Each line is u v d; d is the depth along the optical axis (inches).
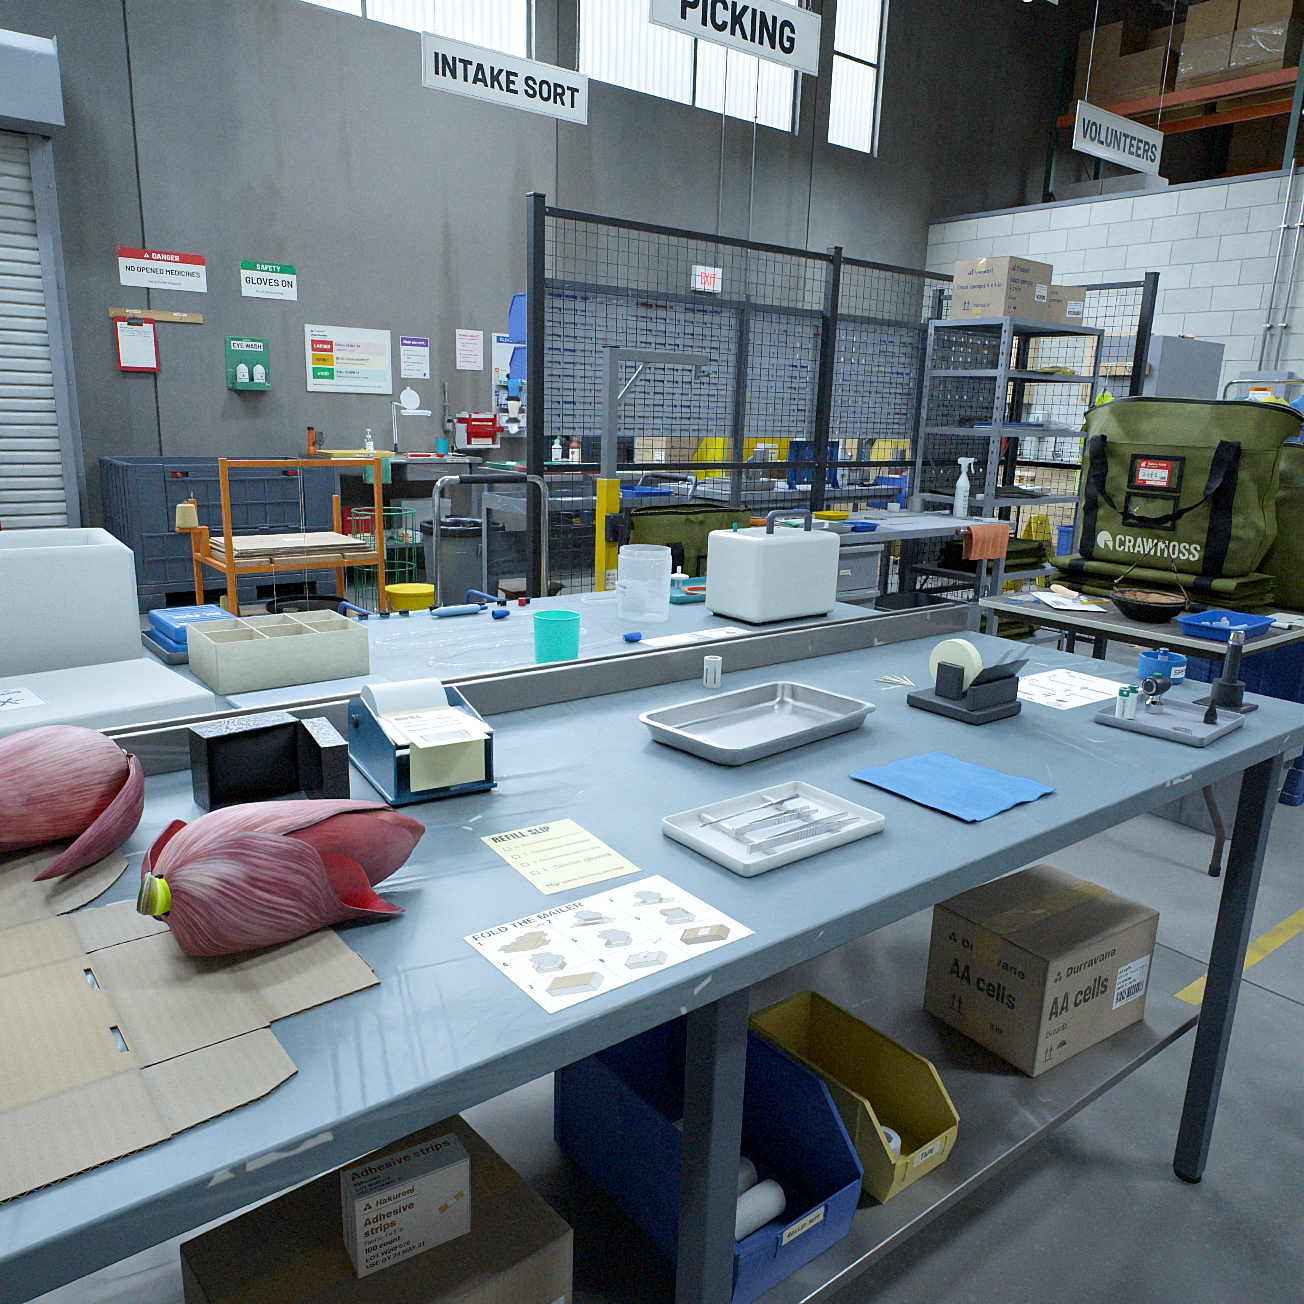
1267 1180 70.50
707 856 38.58
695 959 31.60
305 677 60.12
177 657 63.22
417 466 276.33
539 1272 38.56
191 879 28.58
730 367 179.40
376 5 273.62
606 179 322.71
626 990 29.80
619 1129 49.47
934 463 214.76
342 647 61.11
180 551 237.50
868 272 403.96
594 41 315.34
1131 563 124.59
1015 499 203.31
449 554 227.14
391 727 43.41
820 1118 49.82
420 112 282.33
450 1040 27.20
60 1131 23.24
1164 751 53.10
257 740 42.08
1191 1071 68.82
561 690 58.00
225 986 29.11
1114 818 46.07
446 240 294.52
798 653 69.77
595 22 314.13
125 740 44.11
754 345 181.78
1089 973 62.76
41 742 36.80
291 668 59.50
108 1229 21.13
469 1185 38.40
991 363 225.80
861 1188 52.49
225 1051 26.25
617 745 51.17
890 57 387.25
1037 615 117.05
